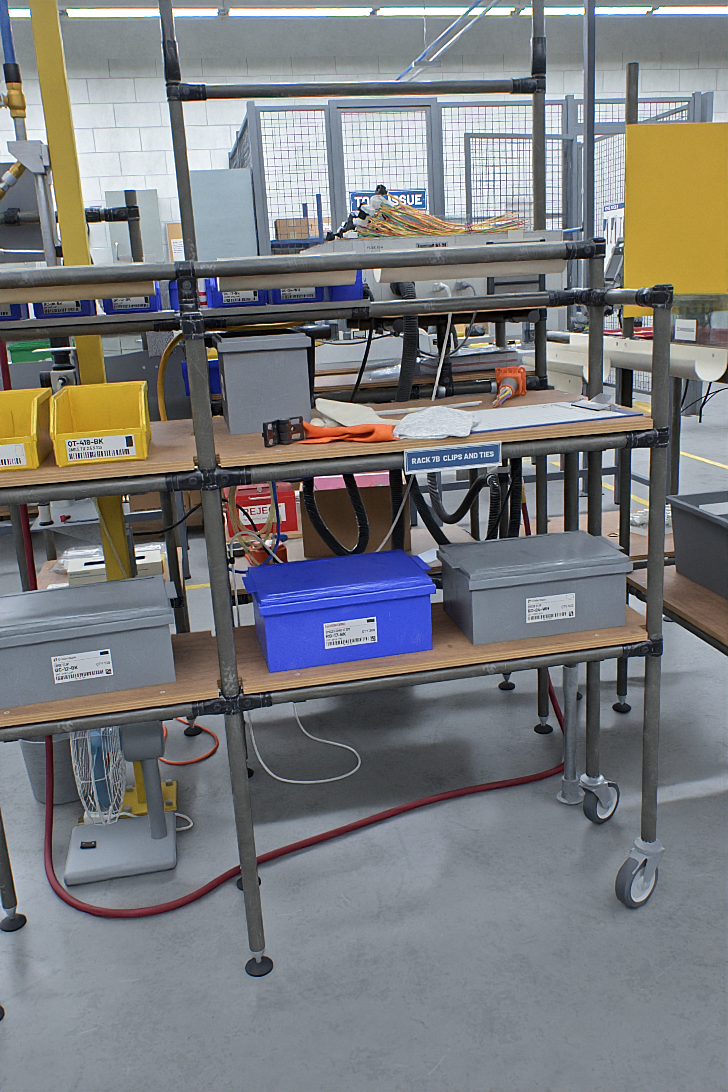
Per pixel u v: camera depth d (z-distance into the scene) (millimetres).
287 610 1536
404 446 1475
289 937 1755
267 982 1644
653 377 1545
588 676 1950
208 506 1440
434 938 1730
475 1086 1408
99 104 8340
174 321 1680
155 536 4667
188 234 1997
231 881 1931
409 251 1659
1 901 1813
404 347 1891
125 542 2070
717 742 2380
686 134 2202
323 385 2183
